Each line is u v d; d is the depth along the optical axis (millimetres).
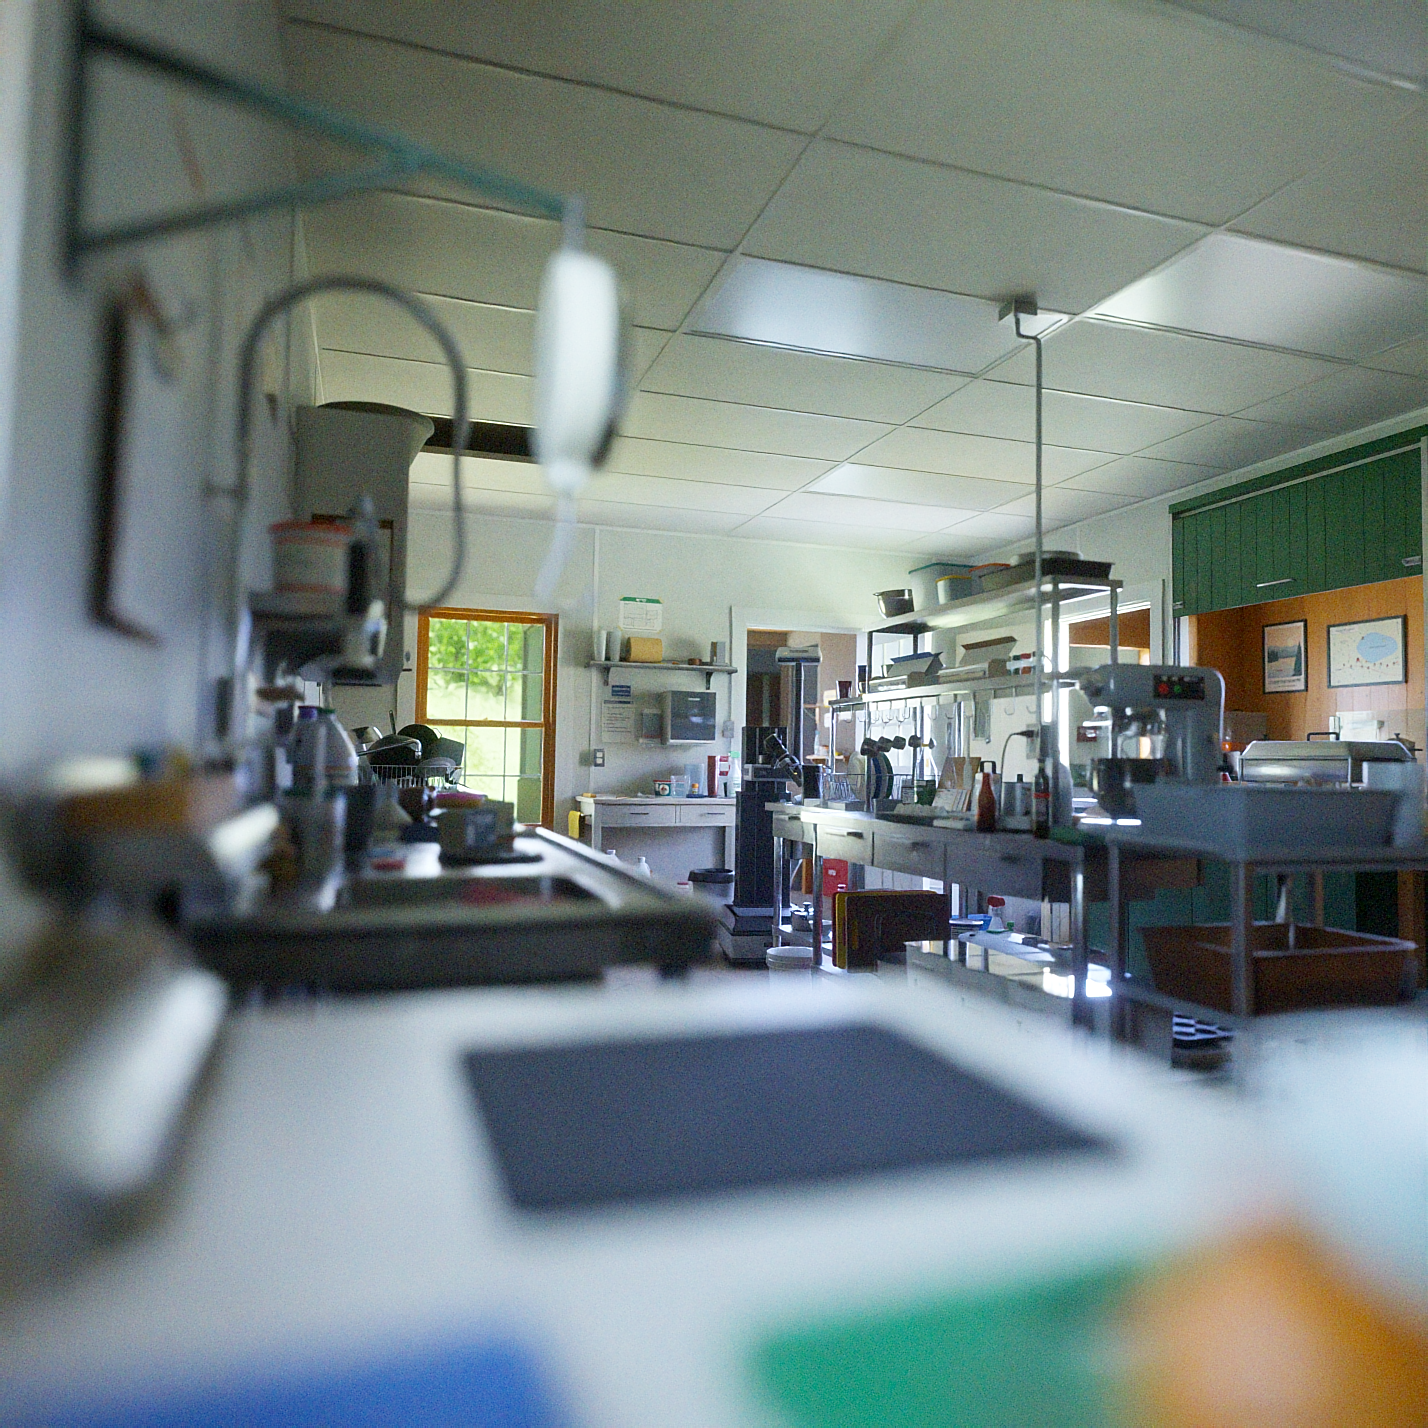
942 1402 267
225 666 1740
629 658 6597
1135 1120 524
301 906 1366
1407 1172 294
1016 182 2712
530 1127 486
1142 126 2468
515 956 1259
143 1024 515
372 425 3135
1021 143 2543
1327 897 3998
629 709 6714
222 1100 531
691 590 6884
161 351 986
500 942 1254
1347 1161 310
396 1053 621
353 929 1192
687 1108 517
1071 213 2859
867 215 2887
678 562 6864
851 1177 433
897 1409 264
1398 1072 386
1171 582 5577
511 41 2211
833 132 2511
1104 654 9924
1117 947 2624
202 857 753
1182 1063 2922
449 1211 405
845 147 2565
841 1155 458
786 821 5138
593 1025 695
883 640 6912
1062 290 3320
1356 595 7400
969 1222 403
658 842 6742
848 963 4098
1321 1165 322
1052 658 3260
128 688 1047
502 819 2489
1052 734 3227
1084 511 6156
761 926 5529
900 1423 258
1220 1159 473
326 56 2268
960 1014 743
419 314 1581
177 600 1294
